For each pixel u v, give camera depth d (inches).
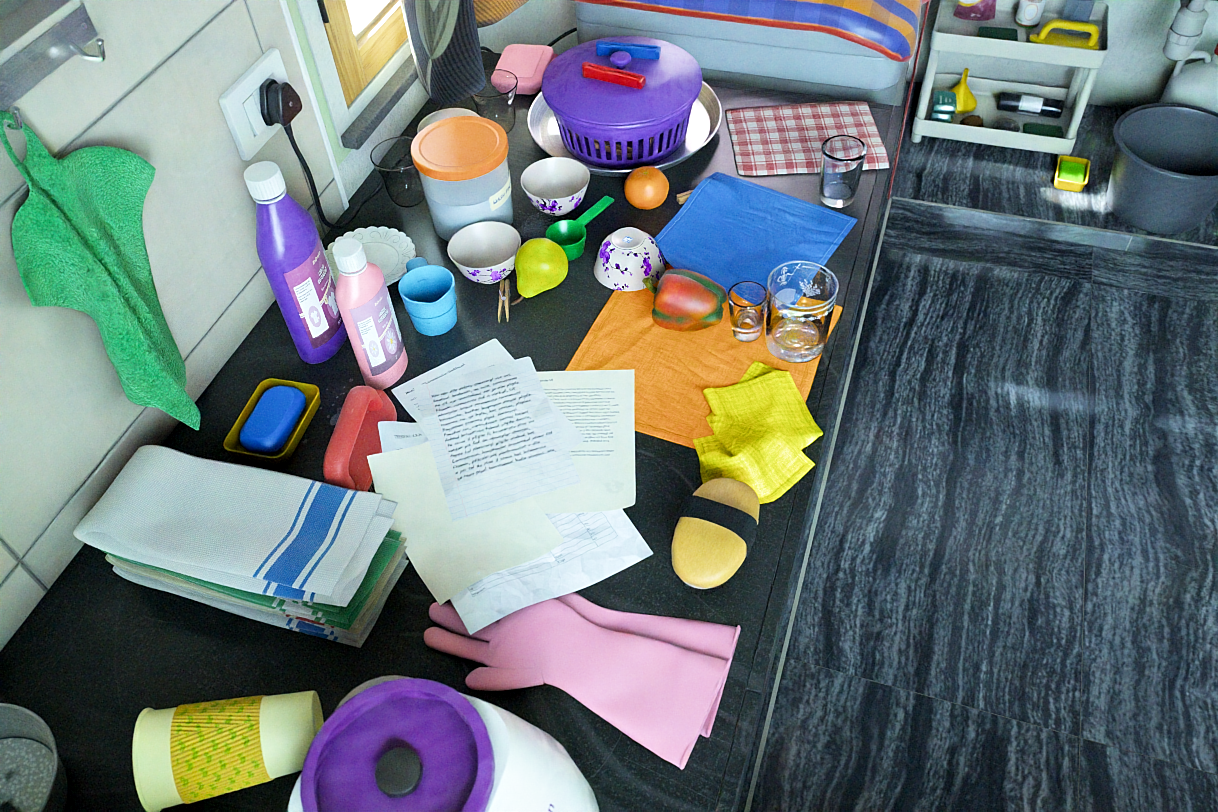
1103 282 95.73
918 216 103.30
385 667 38.02
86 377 40.56
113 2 37.84
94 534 38.90
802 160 57.26
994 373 88.84
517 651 37.55
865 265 51.52
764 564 40.12
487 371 47.86
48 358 38.47
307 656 38.49
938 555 76.90
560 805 29.53
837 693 70.01
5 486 37.78
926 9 76.98
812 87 65.53
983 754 66.66
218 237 46.63
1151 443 82.85
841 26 61.46
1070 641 71.66
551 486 43.15
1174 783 64.77
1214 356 88.79
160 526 38.82
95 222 38.03
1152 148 100.58
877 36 61.28
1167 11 102.18
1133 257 97.82
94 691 37.99
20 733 35.74
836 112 60.18
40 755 35.32
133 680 38.21
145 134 40.85
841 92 65.13
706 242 53.30
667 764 35.00
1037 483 80.82
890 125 59.51
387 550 39.12
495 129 52.47
